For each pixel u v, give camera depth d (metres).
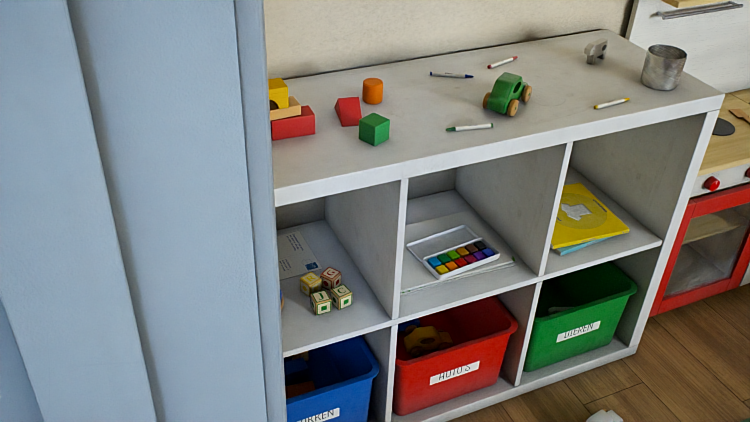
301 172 1.208
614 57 1.641
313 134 1.312
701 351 1.970
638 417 1.782
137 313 0.242
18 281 0.204
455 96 1.455
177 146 0.215
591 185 1.901
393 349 1.521
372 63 1.573
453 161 1.293
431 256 1.605
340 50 1.523
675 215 1.674
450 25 1.603
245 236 0.243
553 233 1.688
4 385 0.236
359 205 1.496
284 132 1.287
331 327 1.446
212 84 0.208
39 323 0.214
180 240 0.233
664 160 1.658
